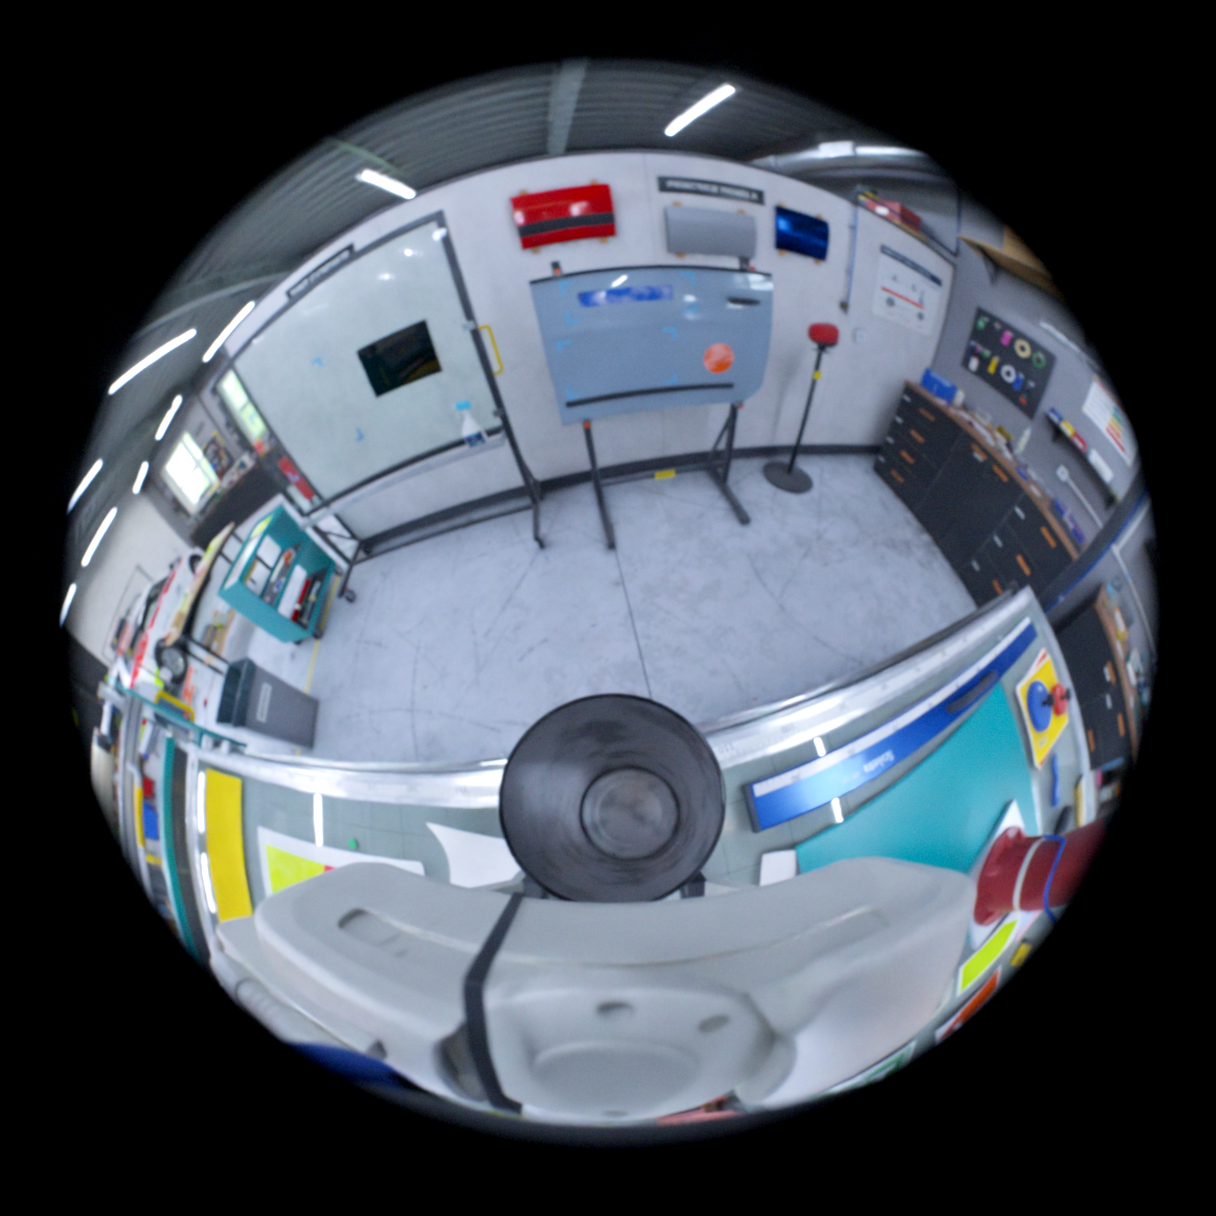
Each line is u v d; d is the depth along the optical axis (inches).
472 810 15.26
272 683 43.72
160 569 94.78
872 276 32.75
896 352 50.69
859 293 38.42
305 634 62.14
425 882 2.77
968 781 10.21
